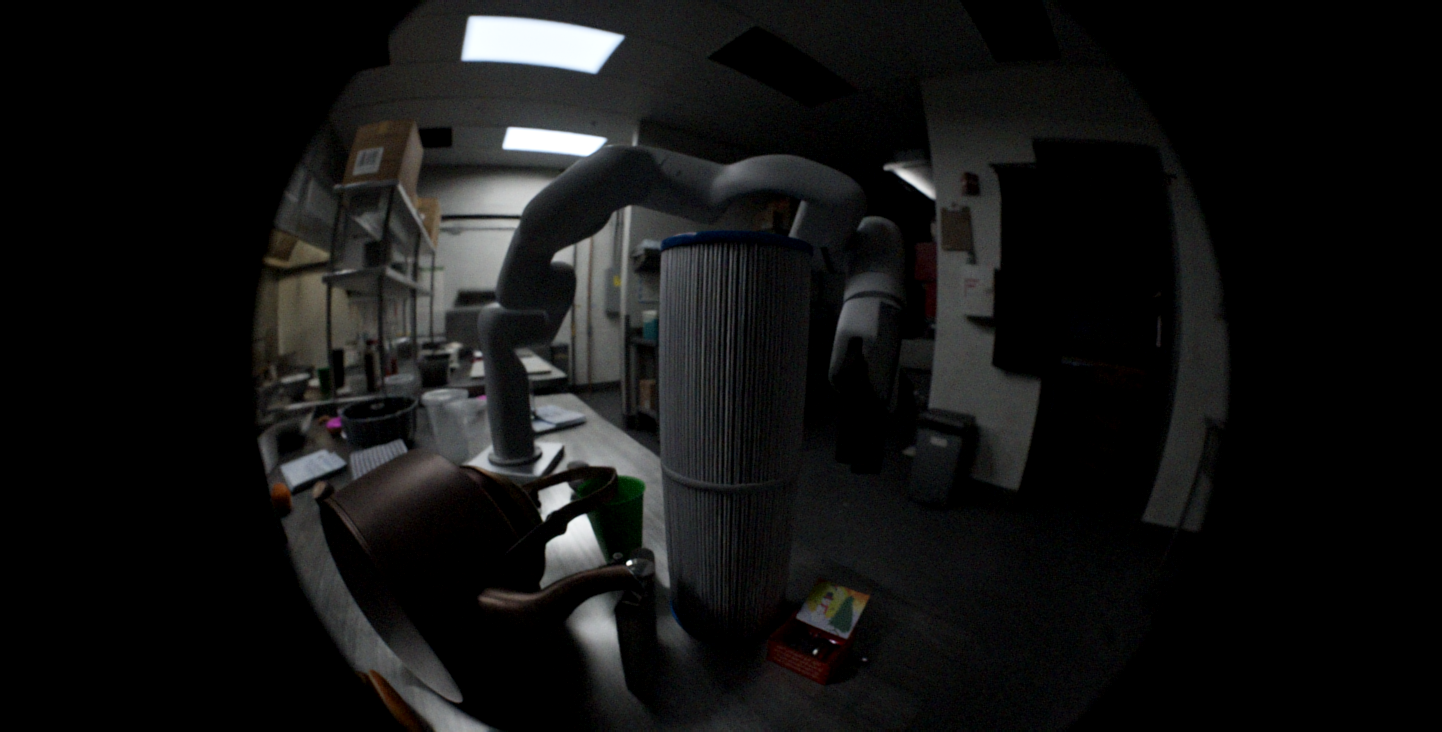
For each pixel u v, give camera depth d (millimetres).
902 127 2955
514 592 179
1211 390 726
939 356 2353
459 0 775
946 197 2142
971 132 1866
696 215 439
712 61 2149
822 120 3098
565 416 988
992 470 2061
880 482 2548
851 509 2178
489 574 184
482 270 3838
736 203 4057
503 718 151
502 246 3956
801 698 227
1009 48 1249
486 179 3588
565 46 1691
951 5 1085
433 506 177
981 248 2016
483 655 150
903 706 199
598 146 3660
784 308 262
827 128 3265
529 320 637
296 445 425
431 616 126
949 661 239
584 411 1102
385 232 825
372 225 958
